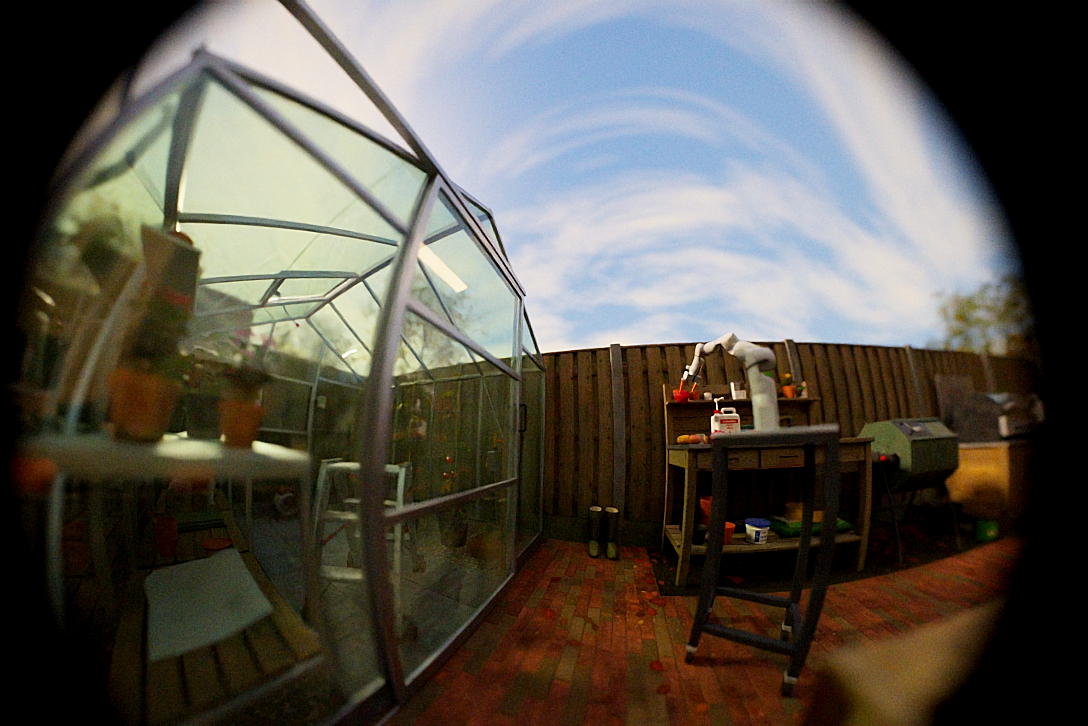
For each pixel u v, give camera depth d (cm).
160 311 17.3
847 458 77.7
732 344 96.7
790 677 29.0
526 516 216.8
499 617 95.1
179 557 39.5
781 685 30.9
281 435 203.4
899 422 63.0
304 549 39.3
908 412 81.7
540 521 197.7
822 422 126.2
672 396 182.5
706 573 61.3
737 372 162.2
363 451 52.6
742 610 74.7
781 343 146.2
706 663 52.8
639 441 188.7
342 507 106.5
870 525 89.9
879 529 84.2
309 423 220.3
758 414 65.1
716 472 65.7
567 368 220.8
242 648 25.3
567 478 207.3
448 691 51.0
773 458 98.8
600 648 72.4
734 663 48.2
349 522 84.7
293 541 130.8
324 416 254.1
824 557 34.8
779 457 97.3
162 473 16.5
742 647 53.9
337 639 61.8
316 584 39.6
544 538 205.7
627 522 183.1
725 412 157.8
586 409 209.3
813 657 34.1
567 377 219.7
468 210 86.1
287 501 173.4
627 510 187.0
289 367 209.8
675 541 128.7
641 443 187.8
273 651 29.1
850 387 114.1
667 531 151.1
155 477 15.4
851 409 113.1
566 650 73.0
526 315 170.9
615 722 38.8
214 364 49.7
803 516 56.8
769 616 64.0
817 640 39.6
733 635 47.9
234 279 77.1
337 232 87.2
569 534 199.7
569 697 50.3
